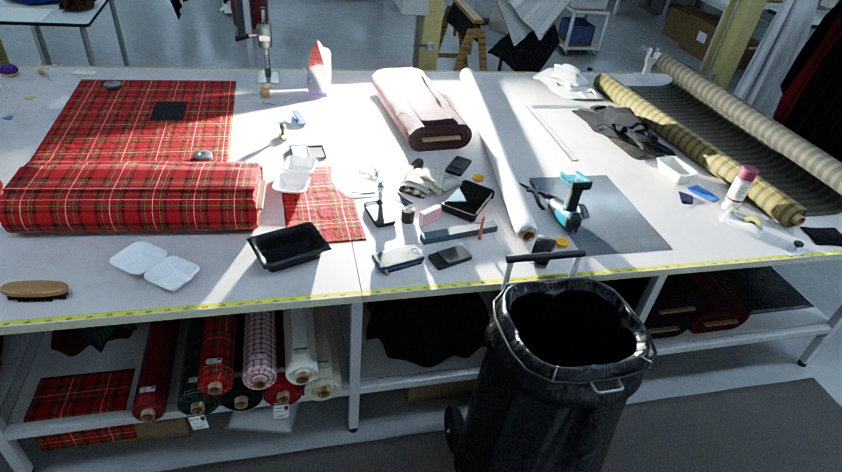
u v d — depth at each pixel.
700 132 2.929
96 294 1.589
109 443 2.167
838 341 3.075
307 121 2.577
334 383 2.029
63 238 1.765
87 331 2.090
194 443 2.215
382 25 6.740
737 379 2.777
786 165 2.658
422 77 2.804
